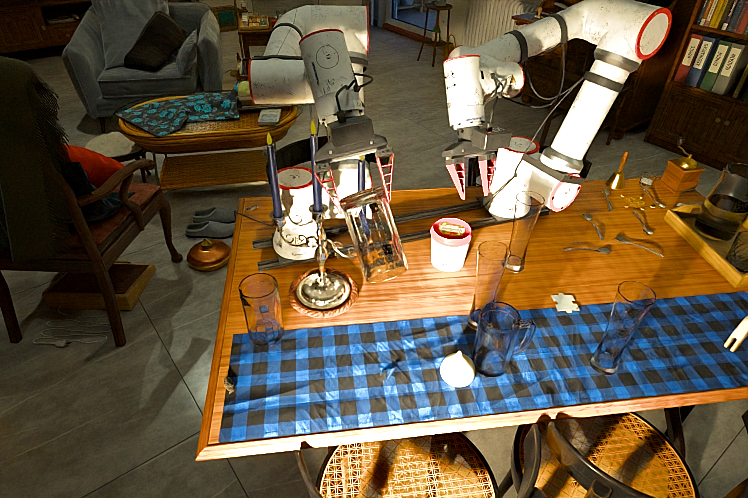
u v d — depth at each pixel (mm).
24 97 1393
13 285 2349
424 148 3610
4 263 1896
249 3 6293
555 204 1353
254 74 900
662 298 1286
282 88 912
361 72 1261
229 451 929
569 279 1336
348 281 1291
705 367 1107
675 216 1528
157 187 2252
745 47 3112
